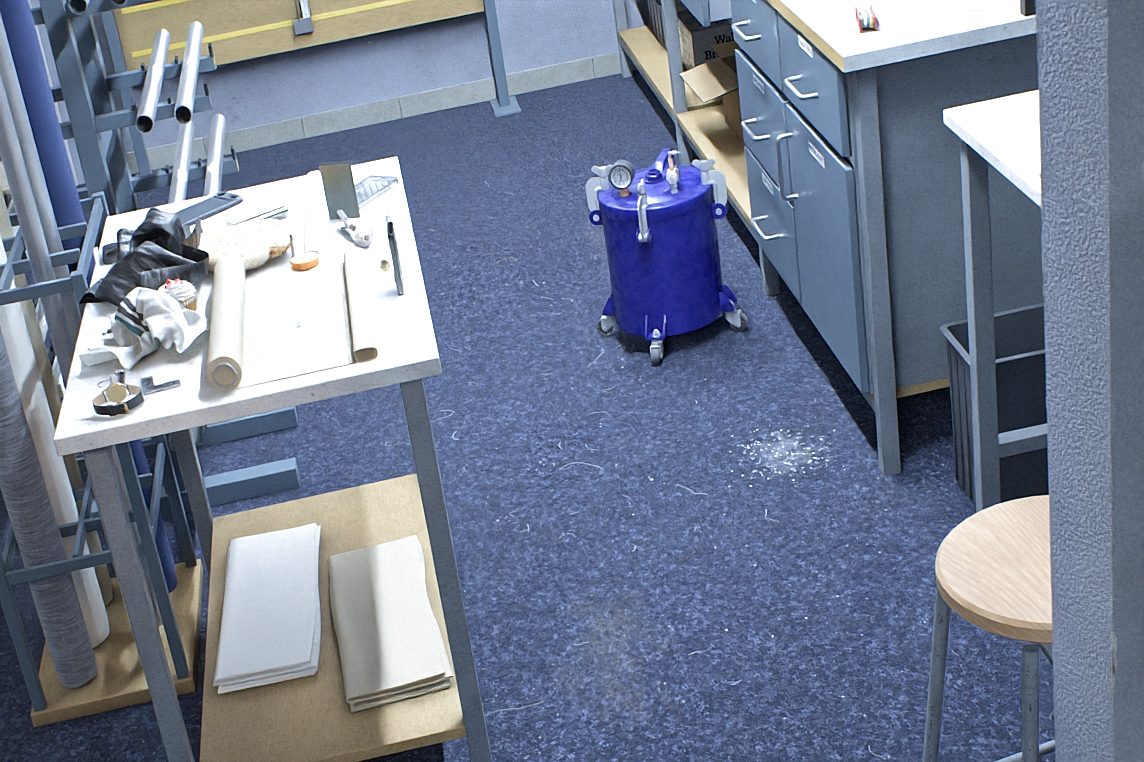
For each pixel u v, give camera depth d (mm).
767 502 4009
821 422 4292
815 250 4174
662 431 4384
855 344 3957
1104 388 1899
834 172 3863
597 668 3557
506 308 5200
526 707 3482
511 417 4583
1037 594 2375
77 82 3973
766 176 4563
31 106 3539
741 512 3989
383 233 3265
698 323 4718
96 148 4037
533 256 5518
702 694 3426
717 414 4414
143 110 3870
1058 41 1850
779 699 3374
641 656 3569
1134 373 1879
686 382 4595
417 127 6862
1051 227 1967
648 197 4610
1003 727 3197
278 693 3243
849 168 3772
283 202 3507
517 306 5200
